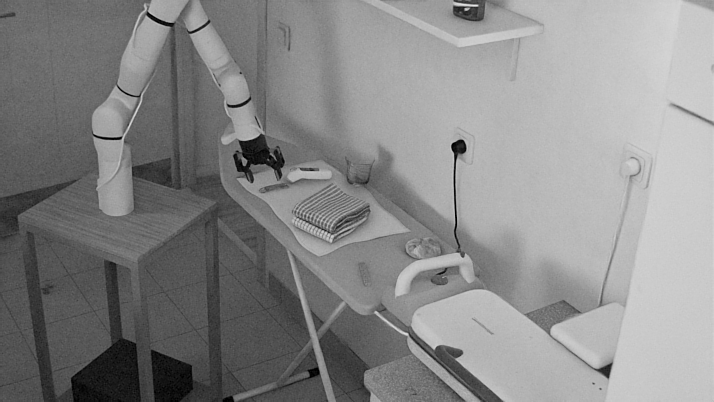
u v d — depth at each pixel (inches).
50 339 146.21
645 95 84.70
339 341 143.20
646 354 56.56
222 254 170.08
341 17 124.18
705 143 49.65
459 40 88.60
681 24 49.25
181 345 146.78
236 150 114.14
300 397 137.56
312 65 133.06
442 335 82.96
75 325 149.72
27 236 112.20
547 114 96.02
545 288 102.01
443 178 113.22
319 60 131.18
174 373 124.97
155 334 148.85
